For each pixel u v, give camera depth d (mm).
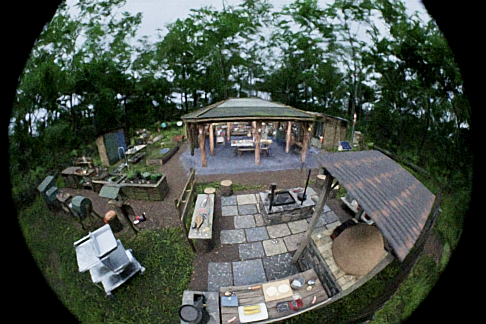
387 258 353
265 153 7635
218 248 2379
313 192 4211
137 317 579
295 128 9168
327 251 1372
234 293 1028
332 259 1223
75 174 2923
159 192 3613
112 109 9783
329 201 3654
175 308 1024
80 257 615
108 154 5583
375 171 1084
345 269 980
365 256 863
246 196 4179
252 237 2679
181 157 7420
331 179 1293
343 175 1059
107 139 5480
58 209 1584
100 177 3314
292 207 2933
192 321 548
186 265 1902
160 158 6230
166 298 1155
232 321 675
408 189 718
